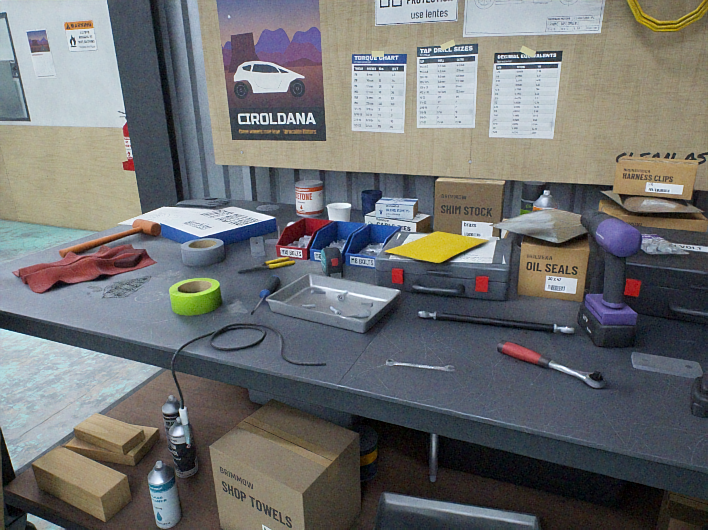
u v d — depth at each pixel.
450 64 1.806
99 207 5.190
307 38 1.976
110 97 4.689
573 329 1.057
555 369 0.942
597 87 1.657
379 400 0.887
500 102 1.783
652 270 1.104
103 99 4.728
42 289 1.347
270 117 2.147
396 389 0.892
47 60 4.835
